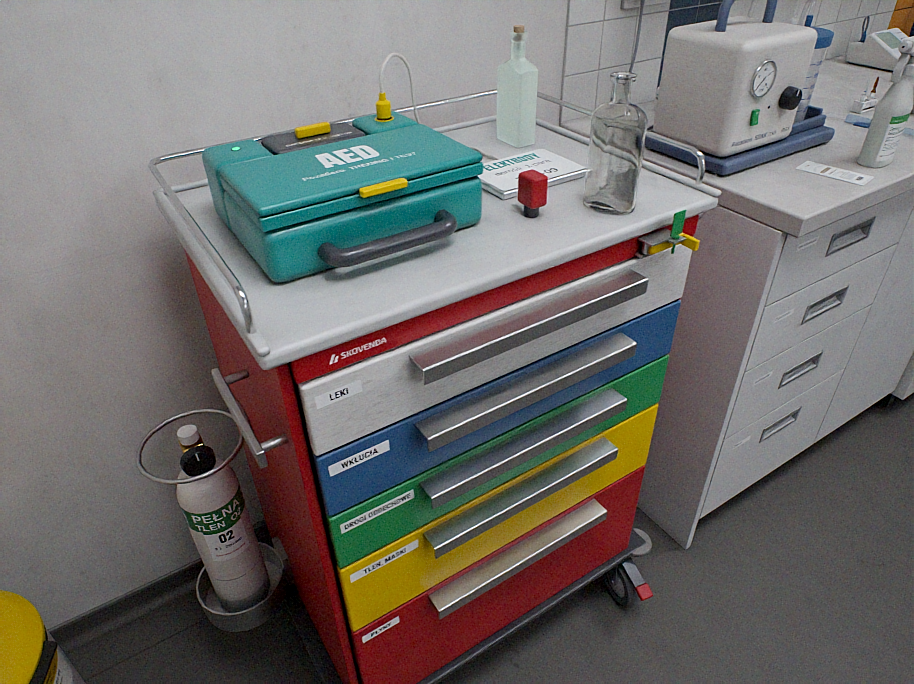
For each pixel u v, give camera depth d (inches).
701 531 64.16
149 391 48.53
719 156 46.17
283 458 33.90
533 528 44.38
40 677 37.40
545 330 32.29
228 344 37.54
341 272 30.72
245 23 39.92
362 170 30.70
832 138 52.79
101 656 54.95
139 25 36.99
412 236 30.44
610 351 36.91
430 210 32.14
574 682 52.44
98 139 38.65
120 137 39.23
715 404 52.74
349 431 30.14
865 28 75.53
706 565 61.02
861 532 63.71
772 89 44.89
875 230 50.47
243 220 30.29
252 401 36.90
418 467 34.24
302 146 34.12
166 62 38.62
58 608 53.64
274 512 47.18
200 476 38.68
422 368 29.00
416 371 30.62
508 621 49.33
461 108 51.33
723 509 66.31
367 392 29.55
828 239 46.81
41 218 39.04
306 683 52.78
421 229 30.75
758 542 62.99
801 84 46.45
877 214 49.25
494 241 33.01
